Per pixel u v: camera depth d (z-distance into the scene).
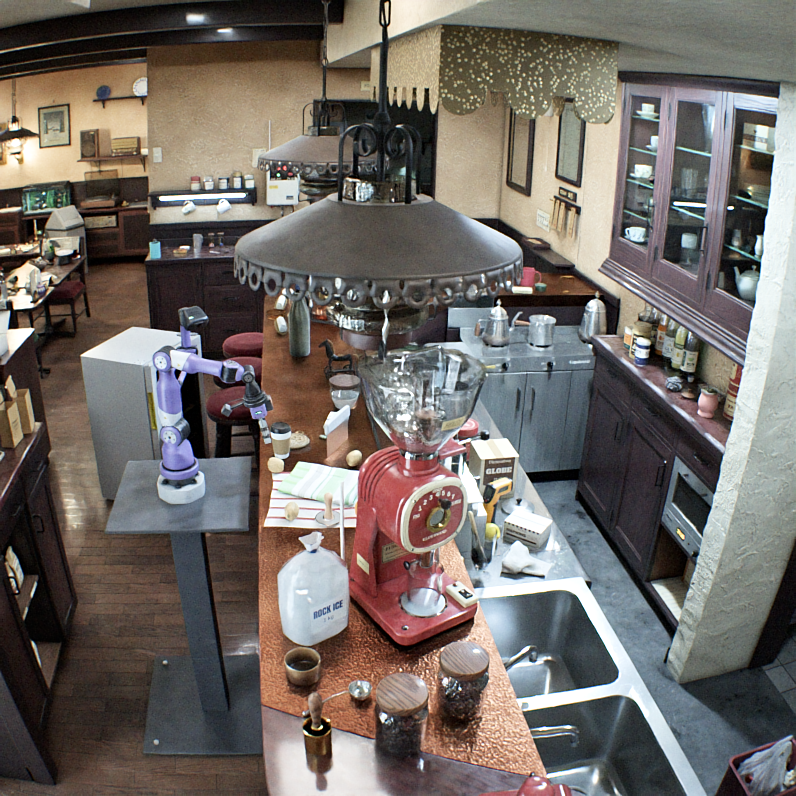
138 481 2.260
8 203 8.591
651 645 2.949
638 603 3.220
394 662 1.495
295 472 2.188
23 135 5.284
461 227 1.023
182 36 4.673
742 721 2.481
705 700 2.616
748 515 2.411
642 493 3.275
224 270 5.573
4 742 1.981
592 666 1.910
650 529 3.179
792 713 2.477
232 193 5.634
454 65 1.570
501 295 4.096
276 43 5.360
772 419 2.264
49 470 4.139
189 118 5.480
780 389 2.219
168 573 3.332
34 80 8.036
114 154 8.381
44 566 2.533
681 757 1.454
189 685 2.655
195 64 5.316
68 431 4.623
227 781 2.249
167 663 2.754
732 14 0.840
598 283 4.325
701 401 2.822
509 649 2.122
